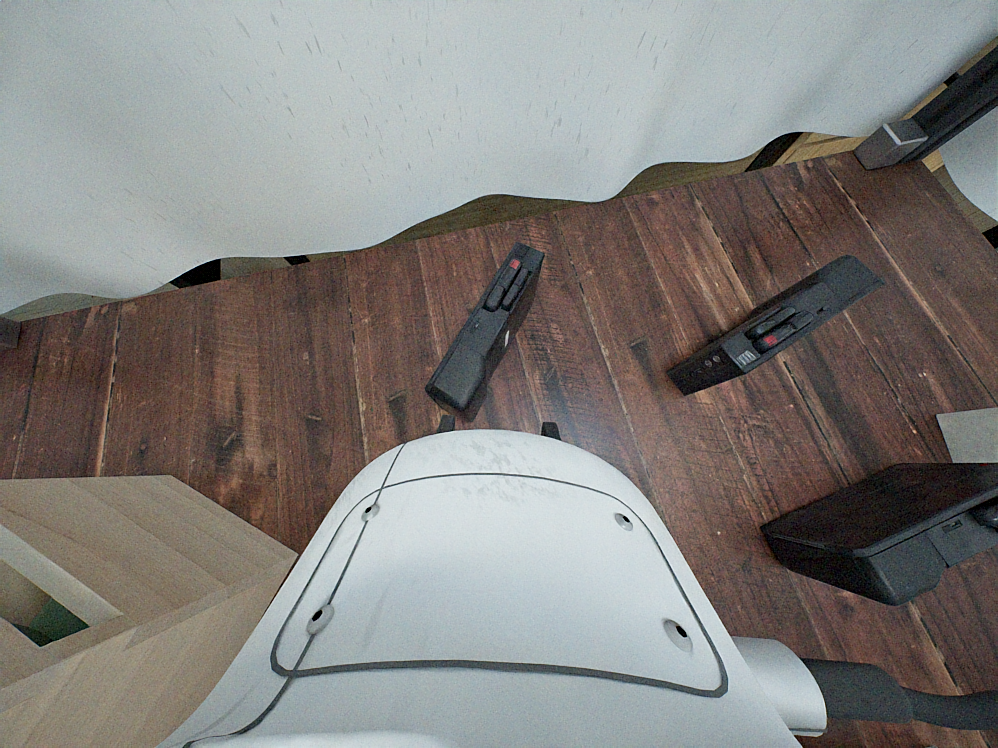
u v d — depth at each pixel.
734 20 0.210
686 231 0.288
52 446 0.247
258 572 0.183
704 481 0.227
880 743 0.184
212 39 0.148
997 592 0.204
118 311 0.280
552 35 0.190
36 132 0.181
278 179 0.219
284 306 0.277
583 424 0.241
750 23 0.213
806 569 0.190
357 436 0.243
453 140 0.244
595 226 0.293
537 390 0.250
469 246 0.290
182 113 0.175
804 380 0.246
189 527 0.191
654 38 0.187
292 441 0.244
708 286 0.272
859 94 0.284
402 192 0.263
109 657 0.115
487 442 0.060
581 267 0.281
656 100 0.224
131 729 0.142
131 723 0.140
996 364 0.246
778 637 0.200
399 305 0.275
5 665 0.092
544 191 0.296
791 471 0.228
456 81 0.209
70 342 0.273
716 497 0.224
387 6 0.164
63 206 0.213
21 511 0.145
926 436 0.232
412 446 0.064
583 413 0.244
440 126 0.229
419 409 0.248
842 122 0.306
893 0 0.222
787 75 0.241
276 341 0.268
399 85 0.197
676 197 0.300
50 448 0.247
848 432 0.234
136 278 0.271
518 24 0.188
